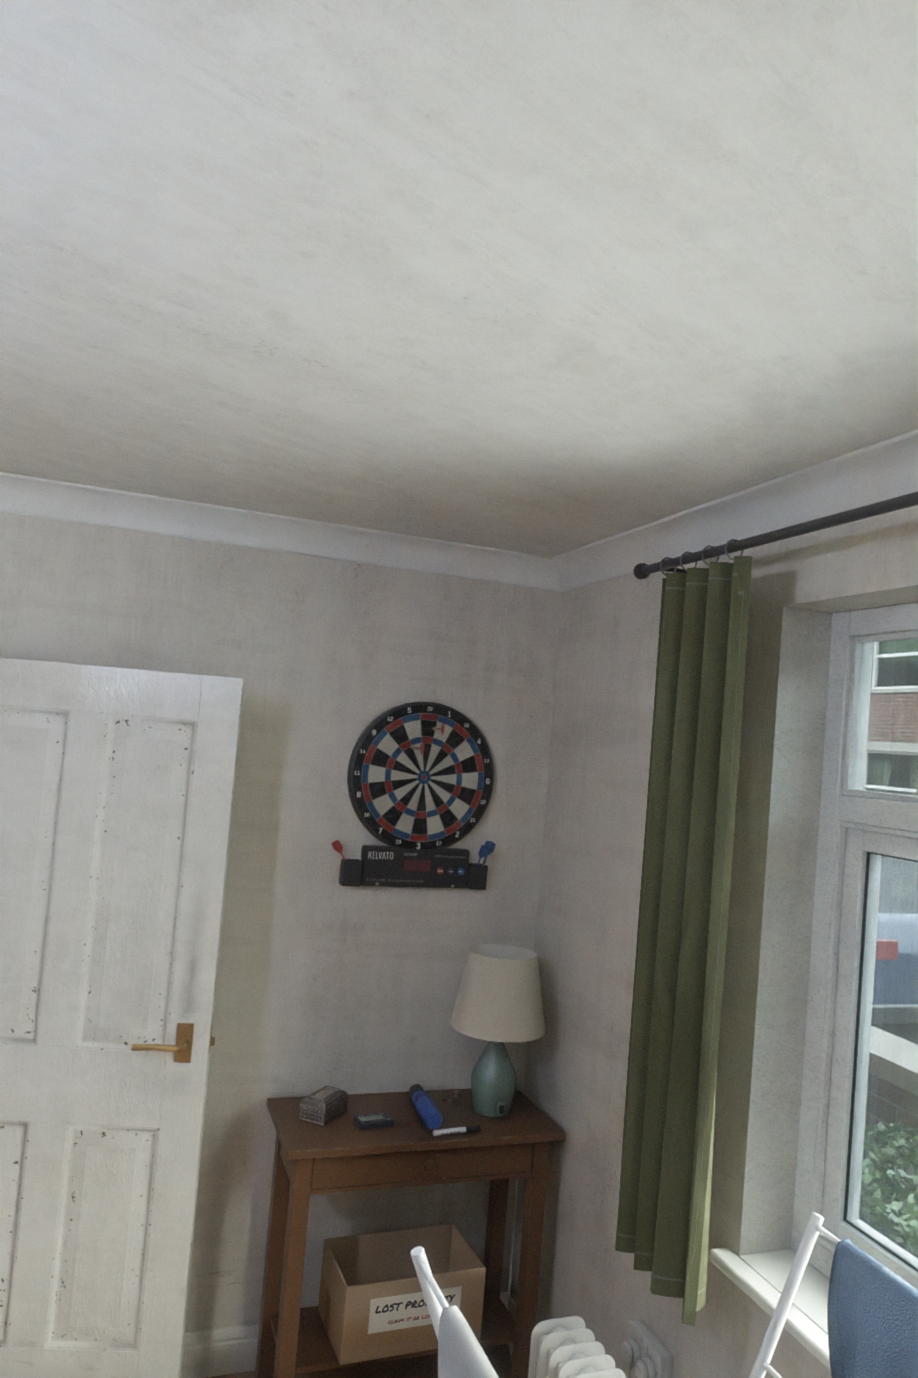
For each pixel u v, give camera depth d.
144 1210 2.460
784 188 0.993
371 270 1.244
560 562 3.050
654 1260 1.949
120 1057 2.460
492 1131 2.666
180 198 1.108
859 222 1.043
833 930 2.033
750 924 2.086
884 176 0.958
